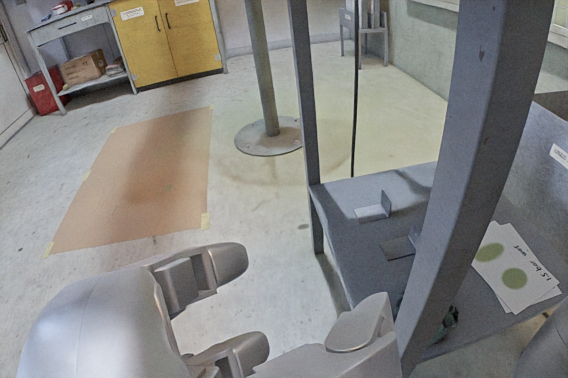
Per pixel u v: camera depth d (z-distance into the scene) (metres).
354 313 0.100
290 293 0.943
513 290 0.519
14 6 2.389
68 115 2.645
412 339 0.296
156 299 0.084
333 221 0.745
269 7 2.961
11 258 1.189
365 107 1.866
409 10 1.963
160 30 2.406
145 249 1.158
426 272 0.238
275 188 1.355
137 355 0.055
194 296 0.137
